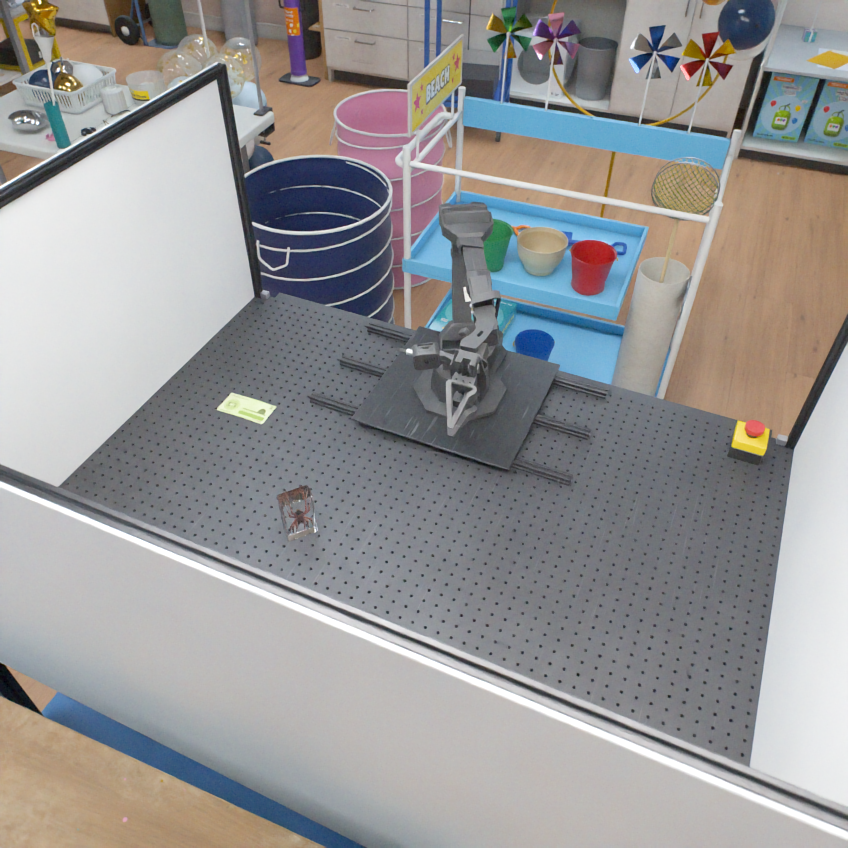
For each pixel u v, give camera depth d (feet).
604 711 2.132
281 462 5.555
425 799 2.962
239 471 5.492
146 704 3.730
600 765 2.187
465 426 5.696
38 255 4.647
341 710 2.734
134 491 5.358
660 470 5.501
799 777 3.154
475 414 4.374
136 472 5.485
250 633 2.628
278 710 3.006
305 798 3.633
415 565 4.918
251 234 6.583
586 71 14.856
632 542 5.048
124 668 3.499
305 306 6.911
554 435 5.751
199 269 6.146
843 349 4.987
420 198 10.309
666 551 4.996
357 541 5.053
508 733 2.299
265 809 5.380
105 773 3.353
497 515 5.208
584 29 15.920
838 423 4.478
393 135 9.565
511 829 2.790
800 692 3.523
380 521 5.171
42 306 4.790
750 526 5.142
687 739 4.120
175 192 5.616
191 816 3.227
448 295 10.026
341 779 3.230
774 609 4.609
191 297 6.157
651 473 5.480
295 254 8.645
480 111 8.382
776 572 4.881
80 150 4.625
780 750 3.548
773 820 1.986
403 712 2.520
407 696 2.428
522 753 2.347
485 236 4.989
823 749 2.973
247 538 5.070
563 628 4.604
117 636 3.245
